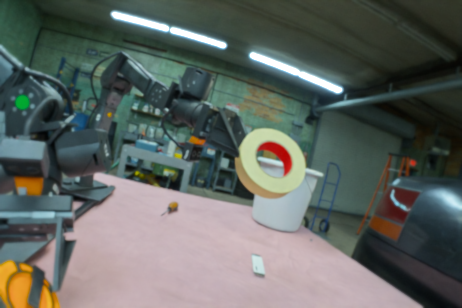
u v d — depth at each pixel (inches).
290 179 15.72
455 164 274.93
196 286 15.51
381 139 262.88
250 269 20.10
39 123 9.77
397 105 245.48
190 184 212.40
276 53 173.10
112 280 13.48
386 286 21.20
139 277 14.72
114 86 25.34
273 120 234.12
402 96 129.19
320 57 154.81
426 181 28.07
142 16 162.01
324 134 244.82
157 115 202.85
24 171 7.91
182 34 176.80
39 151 7.75
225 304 14.14
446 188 24.29
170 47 208.58
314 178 34.47
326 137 245.63
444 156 292.24
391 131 256.23
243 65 212.79
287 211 34.01
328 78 191.98
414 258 23.55
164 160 57.61
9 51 154.54
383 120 242.56
